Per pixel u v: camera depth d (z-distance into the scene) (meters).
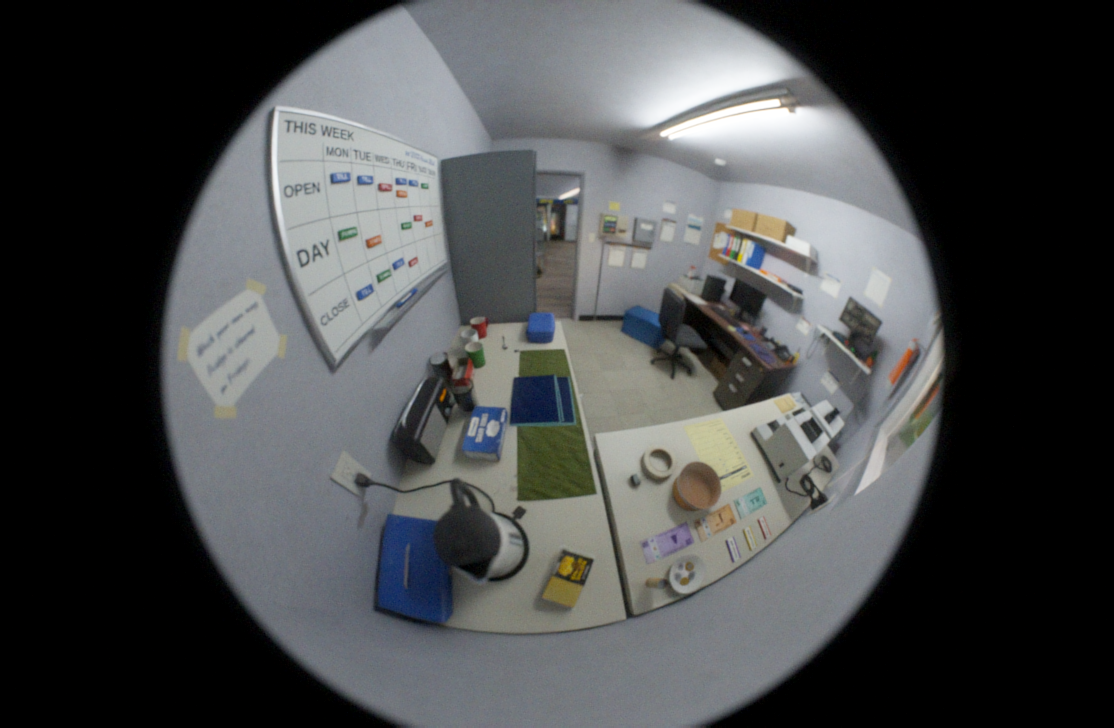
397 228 0.476
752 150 0.662
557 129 1.300
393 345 0.545
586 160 1.742
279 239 0.123
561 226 10.067
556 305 3.565
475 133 0.981
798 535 0.206
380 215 0.381
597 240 2.407
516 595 0.305
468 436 0.589
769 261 1.474
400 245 0.512
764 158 0.664
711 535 0.375
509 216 0.879
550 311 3.377
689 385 2.119
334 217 0.232
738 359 1.582
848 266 0.539
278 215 0.100
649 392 2.042
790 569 0.113
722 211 1.939
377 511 0.356
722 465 0.541
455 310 1.111
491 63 0.339
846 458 0.362
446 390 0.654
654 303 3.046
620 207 2.130
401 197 0.450
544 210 9.387
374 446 0.415
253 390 0.112
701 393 2.020
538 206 9.339
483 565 0.338
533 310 1.230
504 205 0.840
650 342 2.649
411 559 0.284
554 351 1.013
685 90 0.389
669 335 1.968
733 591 0.178
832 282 0.761
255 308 0.111
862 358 0.540
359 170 0.243
